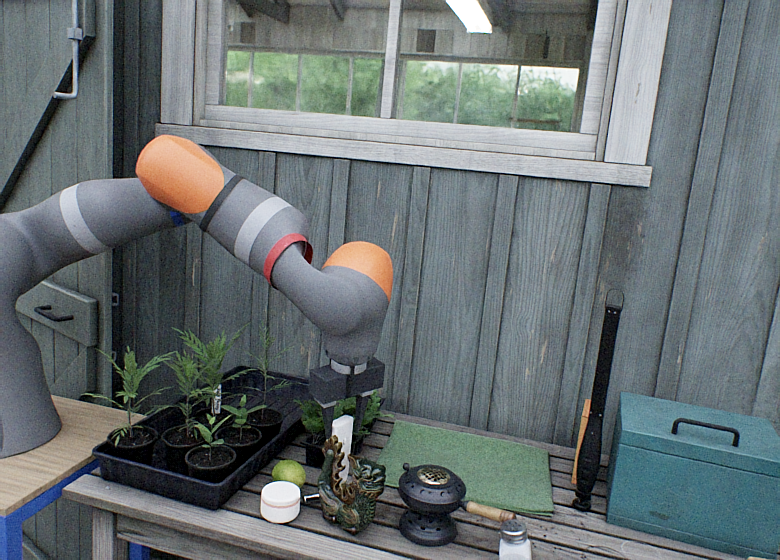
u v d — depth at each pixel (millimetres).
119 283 1832
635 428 1177
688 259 1395
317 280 1041
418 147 1519
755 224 1354
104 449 1217
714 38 1320
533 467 1377
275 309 1707
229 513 1133
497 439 1468
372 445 1435
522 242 1496
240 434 1271
